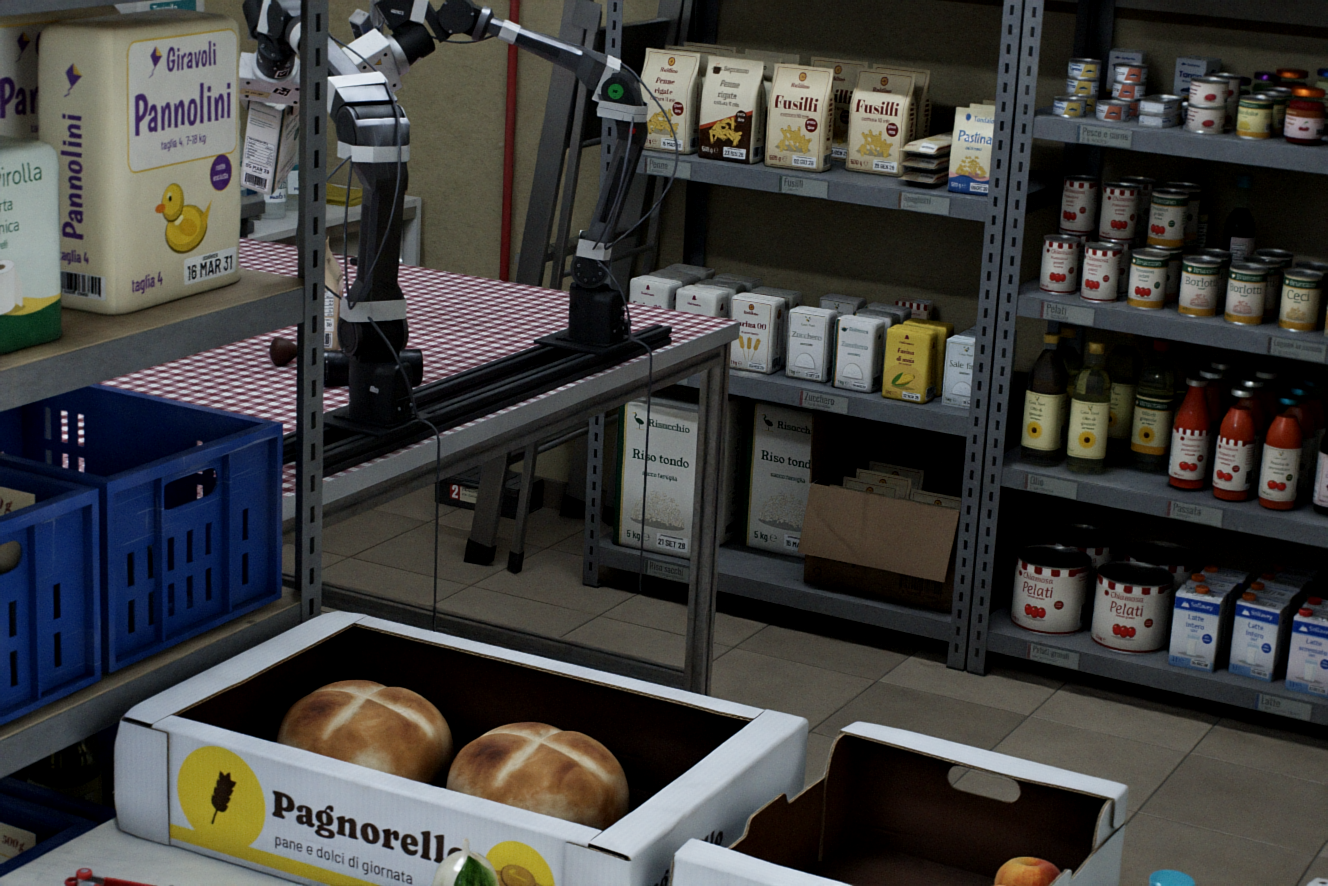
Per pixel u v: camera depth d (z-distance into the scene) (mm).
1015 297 4935
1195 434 4883
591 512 5533
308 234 2767
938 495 5310
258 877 2451
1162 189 4940
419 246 6109
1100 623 5064
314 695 2692
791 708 4932
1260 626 4905
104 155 2552
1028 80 4823
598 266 3898
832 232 5610
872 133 5151
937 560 5171
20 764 2488
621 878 2253
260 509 2827
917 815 2549
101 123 2543
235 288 2752
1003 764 2467
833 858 2550
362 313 3378
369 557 5704
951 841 2537
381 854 2380
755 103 5179
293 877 2440
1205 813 4531
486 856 2322
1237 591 5056
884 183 5066
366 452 3371
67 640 2560
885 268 5566
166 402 2874
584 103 5290
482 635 4682
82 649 2584
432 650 2784
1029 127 4843
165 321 2585
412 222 6086
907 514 5211
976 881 2514
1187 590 4969
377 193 3325
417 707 2682
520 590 5535
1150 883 1807
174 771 2482
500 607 5421
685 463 5432
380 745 2622
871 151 5160
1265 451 4809
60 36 2543
